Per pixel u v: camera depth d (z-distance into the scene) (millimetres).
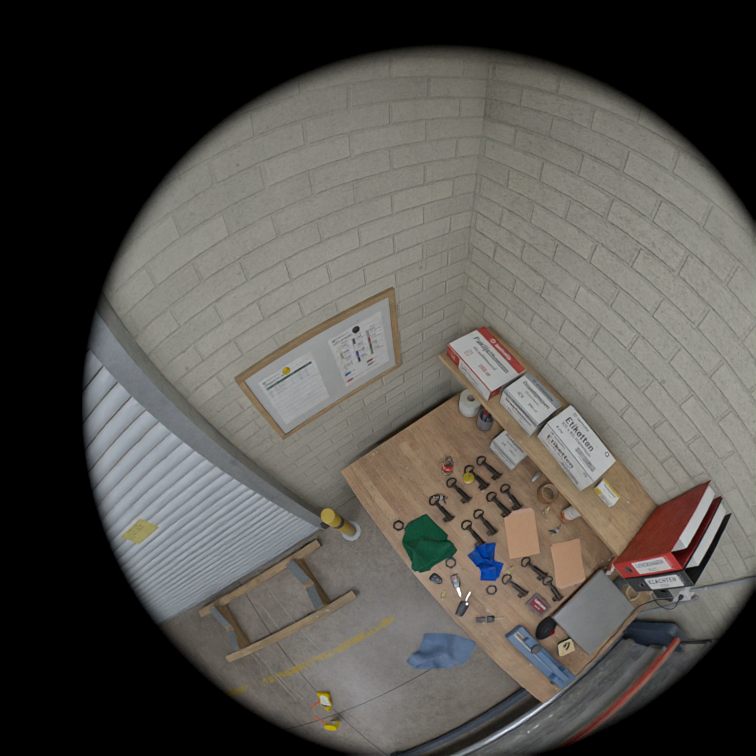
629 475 1049
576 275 833
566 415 1028
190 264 522
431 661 1766
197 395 802
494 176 823
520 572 1368
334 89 398
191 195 396
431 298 1262
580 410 1147
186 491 963
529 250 921
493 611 1274
